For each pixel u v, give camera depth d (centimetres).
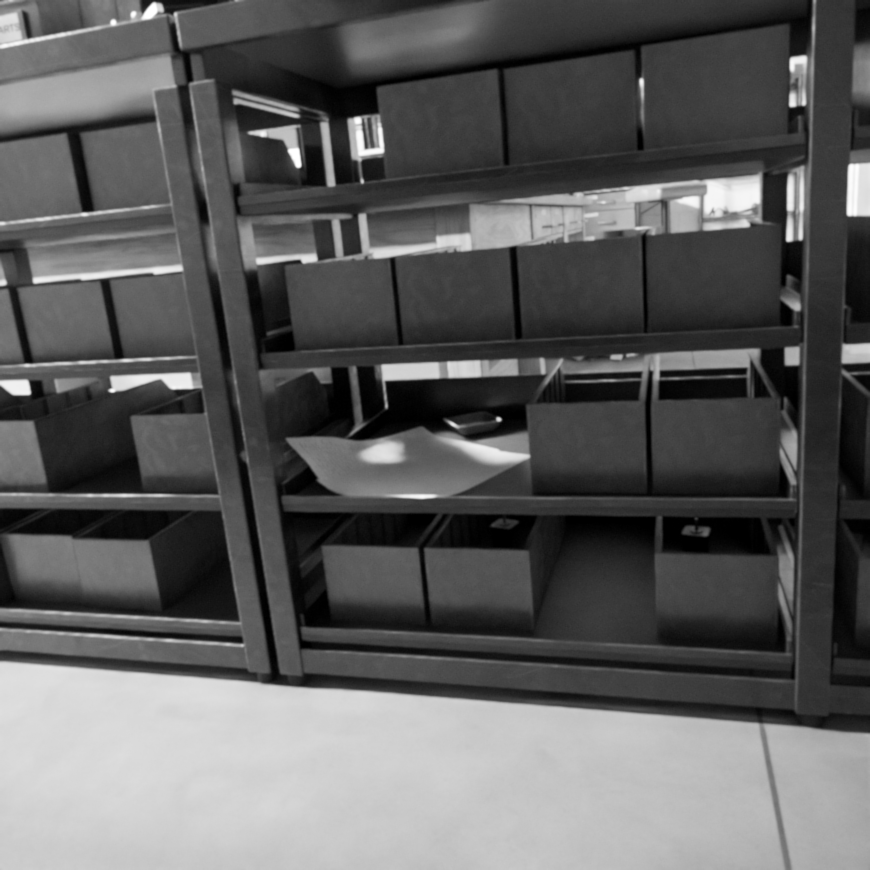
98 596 135.7
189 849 91.9
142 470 126.3
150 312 119.7
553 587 128.6
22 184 117.7
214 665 126.6
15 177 117.7
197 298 109.7
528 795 95.5
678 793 93.5
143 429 124.2
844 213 85.9
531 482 110.0
